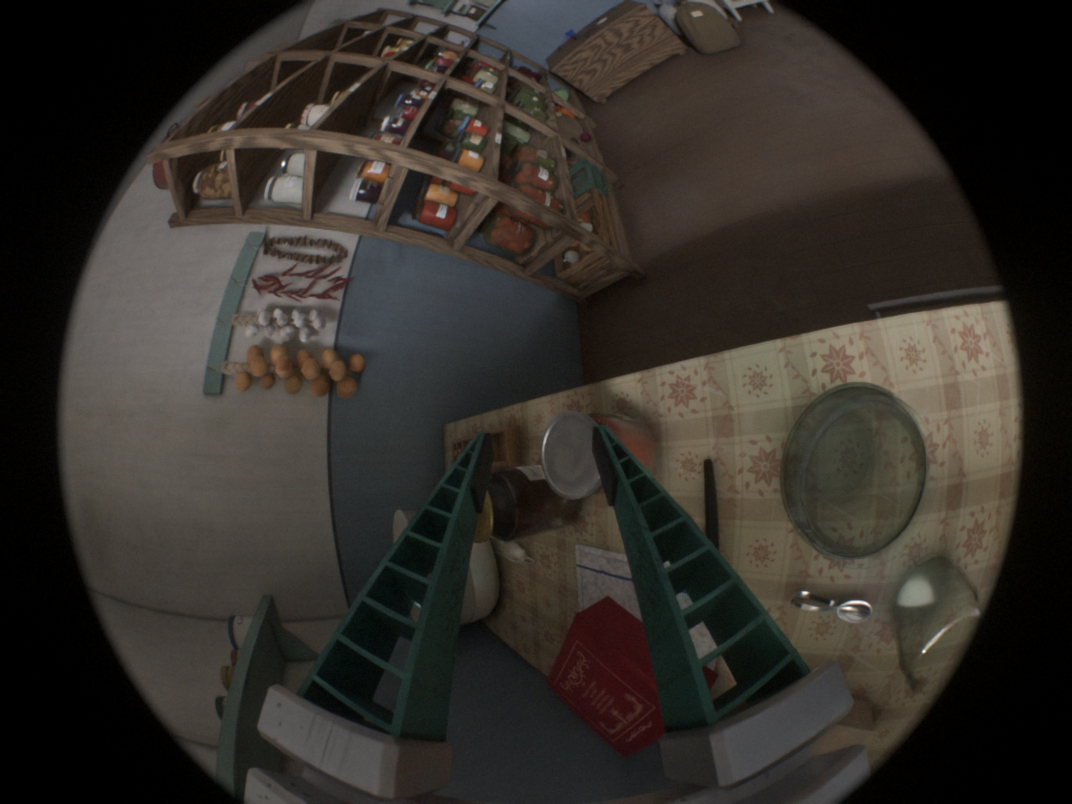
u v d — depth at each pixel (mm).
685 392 298
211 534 405
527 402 539
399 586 54
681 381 302
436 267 982
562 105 1160
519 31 713
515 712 372
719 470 263
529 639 520
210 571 369
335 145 364
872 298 430
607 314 1394
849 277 488
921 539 71
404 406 878
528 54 979
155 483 274
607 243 1010
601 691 262
